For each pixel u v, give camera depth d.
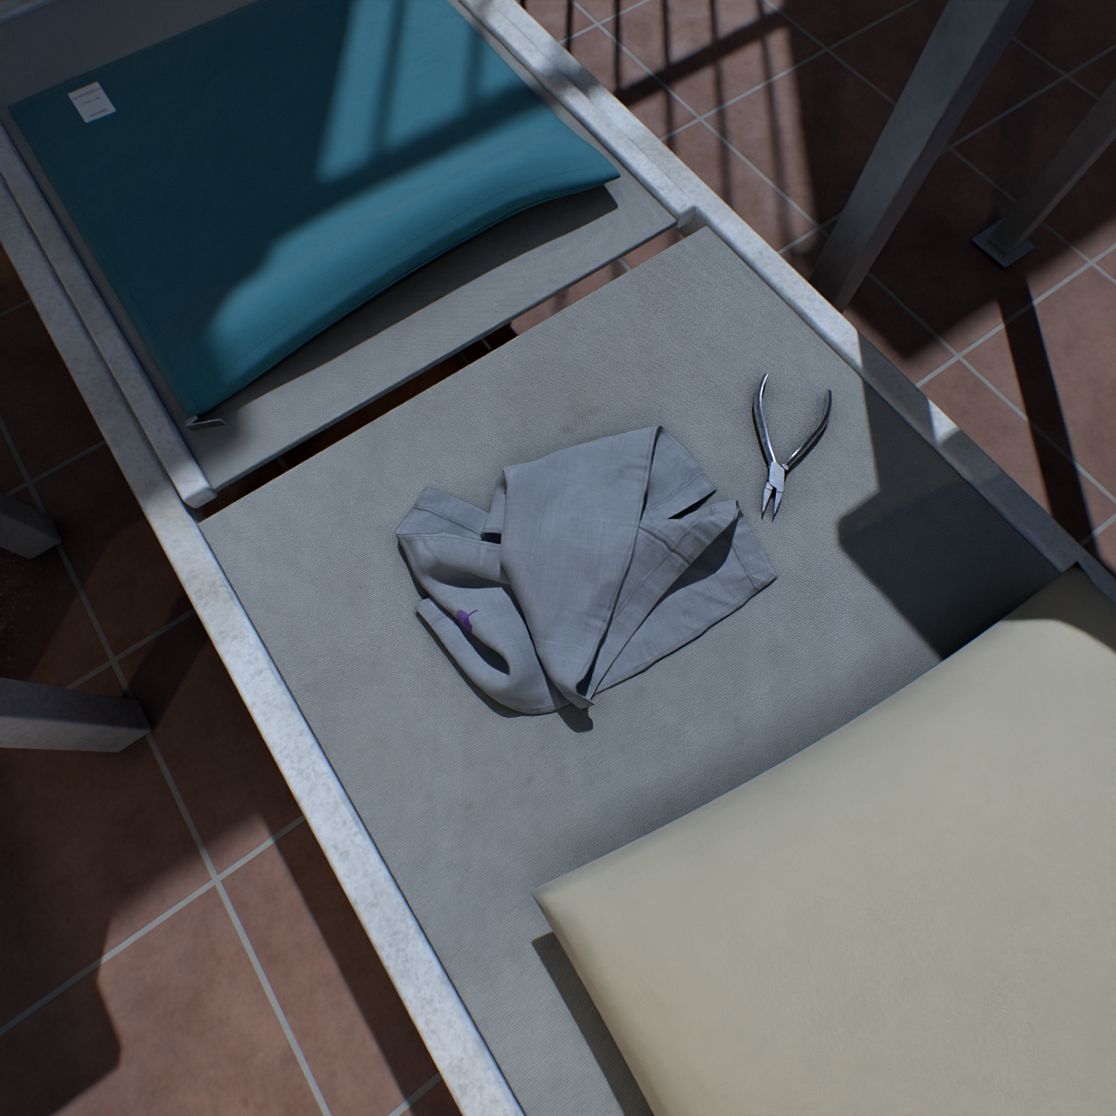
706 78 1.139
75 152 0.634
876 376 0.556
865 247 0.610
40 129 0.646
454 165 0.619
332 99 0.662
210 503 0.868
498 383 0.559
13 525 0.775
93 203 0.612
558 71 0.671
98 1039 0.666
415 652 0.481
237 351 0.532
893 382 0.554
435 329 0.570
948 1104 0.289
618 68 1.148
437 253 0.564
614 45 1.169
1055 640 0.401
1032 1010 0.299
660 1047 0.324
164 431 0.530
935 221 1.028
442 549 0.477
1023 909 0.316
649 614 0.488
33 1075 0.656
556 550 0.477
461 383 0.559
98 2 0.719
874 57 1.156
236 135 0.645
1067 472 0.880
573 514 0.491
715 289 0.592
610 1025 0.356
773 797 0.375
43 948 0.694
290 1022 0.671
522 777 0.451
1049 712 0.368
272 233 0.600
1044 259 1.002
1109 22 1.185
